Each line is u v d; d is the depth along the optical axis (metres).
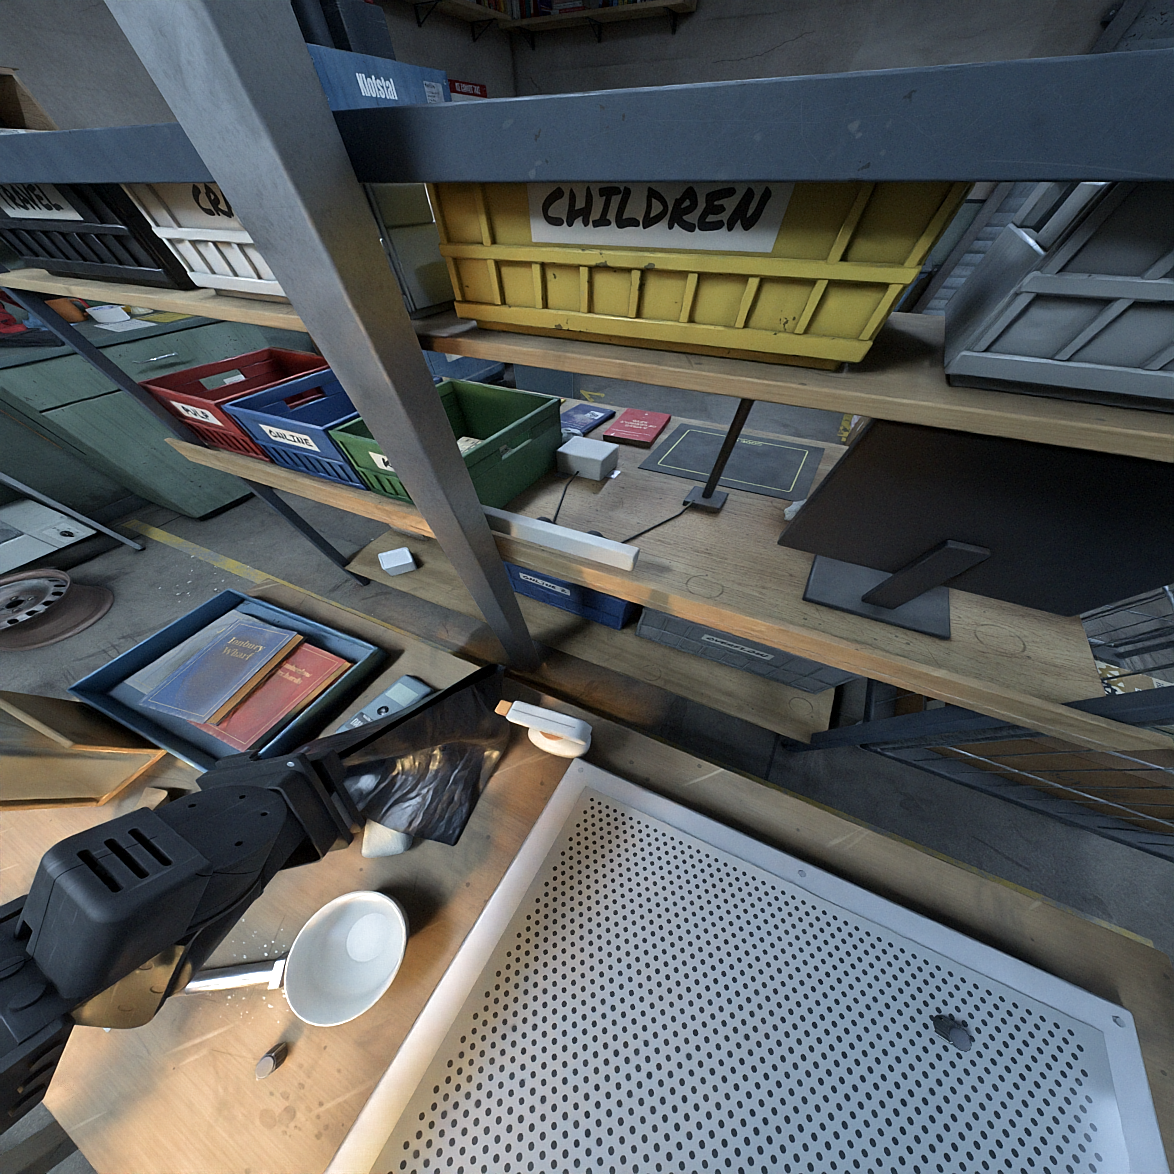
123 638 1.543
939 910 0.421
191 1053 0.357
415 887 0.438
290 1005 0.345
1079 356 0.244
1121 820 0.941
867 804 1.121
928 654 0.581
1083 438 0.250
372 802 0.476
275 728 0.551
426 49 2.249
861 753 1.219
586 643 1.309
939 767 1.027
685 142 0.215
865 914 0.381
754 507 0.837
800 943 0.365
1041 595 0.511
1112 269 0.211
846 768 1.189
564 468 0.921
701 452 0.997
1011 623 0.620
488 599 0.844
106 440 1.588
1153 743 0.451
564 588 1.238
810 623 0.623
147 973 0.168
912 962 0.356
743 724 1.286
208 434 0.981
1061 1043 0.322
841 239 0.239
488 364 2.985
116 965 0.144
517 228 0.306
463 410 0.952
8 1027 0.130
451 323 0.417
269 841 0.185
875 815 1.102
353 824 0.295
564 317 0.346
